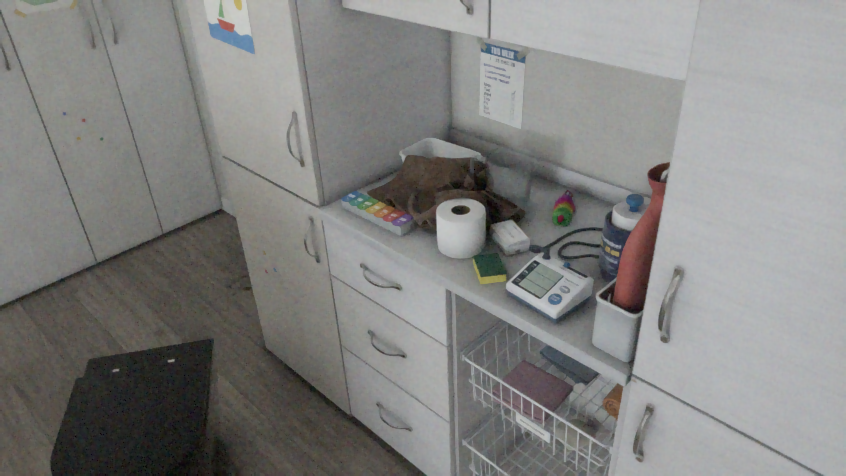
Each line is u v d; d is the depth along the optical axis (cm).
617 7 105.8
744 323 97.1
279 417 230.2
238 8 161.0
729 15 80.6
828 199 81.4
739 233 91.7
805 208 83.8
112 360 195.6
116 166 305.1
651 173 111.4
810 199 82.9
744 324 97.2
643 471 126.5
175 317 280.0
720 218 92.8
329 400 235.8
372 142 179.0
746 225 90.5
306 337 216.7
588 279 132.3
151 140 312.7
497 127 187.2
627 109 155.0
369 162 180.9
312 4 149.5
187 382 181.7
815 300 87.9
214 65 182.8
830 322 87.7
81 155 292.0
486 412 183.4
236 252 320.3
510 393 167.5
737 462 109.1
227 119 191.1
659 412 117.0
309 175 170.7
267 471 211.3
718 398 106.3
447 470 184.6
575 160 172.2
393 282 163.1
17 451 223.0
